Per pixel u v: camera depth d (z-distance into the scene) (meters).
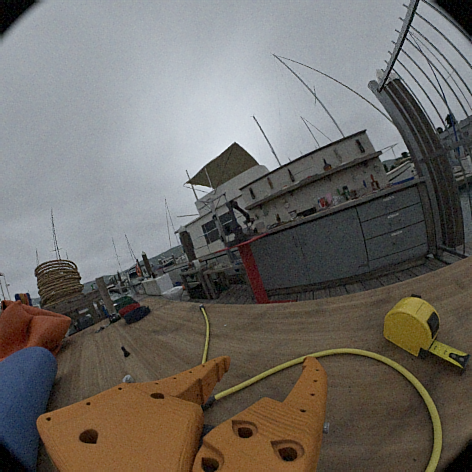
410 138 0.556
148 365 0.159
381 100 0.601
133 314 0.377
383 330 0.090
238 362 0.142
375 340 0.087
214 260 4.238
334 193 1.537
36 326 0.131
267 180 1.964
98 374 0.126
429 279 0.092
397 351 0.060
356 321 0.125
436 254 0.602
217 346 0.185
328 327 0.142
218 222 2.278
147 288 4.112
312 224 1.254
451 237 0.511
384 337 0.082
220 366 0.065
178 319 0.321
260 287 1.257
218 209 4.426
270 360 0.130
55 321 0.195
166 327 0.289
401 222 0.774
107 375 0.128
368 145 1.131
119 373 0.137
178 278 6.273
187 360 0.165
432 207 0.578
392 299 0.116
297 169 1.723
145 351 0.200
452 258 0.435
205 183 6.249
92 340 0.258
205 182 6.138
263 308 0.258
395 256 0.846
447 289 0.058
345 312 0.150
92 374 0.123
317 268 1.302
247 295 1.994
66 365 0.129
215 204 4.629
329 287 1.309
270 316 0.223
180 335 0.242
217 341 0.198
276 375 0.107
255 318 0.233
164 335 0.253
